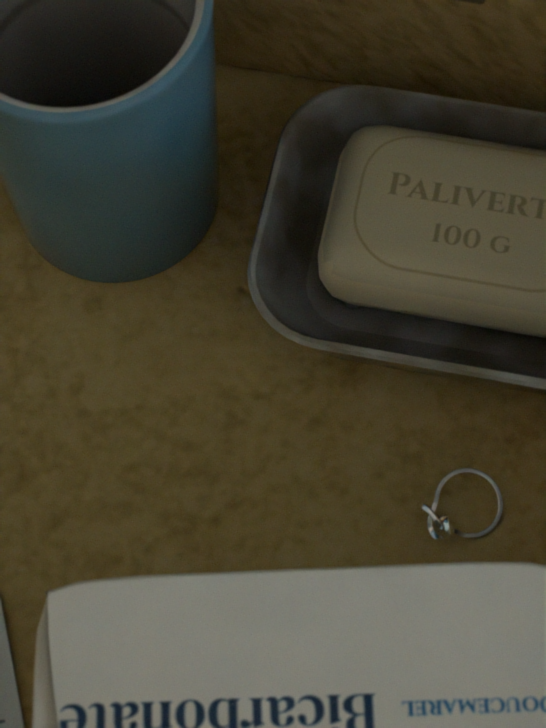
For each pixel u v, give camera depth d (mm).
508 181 490
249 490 494
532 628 307
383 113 524
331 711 302
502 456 496
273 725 302
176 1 474
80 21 499
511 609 309
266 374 509
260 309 492
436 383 506
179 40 490
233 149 540
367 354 484
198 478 496
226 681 305
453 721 301
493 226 484
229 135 543
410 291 483
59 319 518
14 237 530
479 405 502
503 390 504
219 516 491
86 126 432
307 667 306
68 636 309
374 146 496
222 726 302
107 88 530
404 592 310
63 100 527
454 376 491
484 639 307
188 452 500
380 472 495
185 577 313
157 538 489
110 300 520
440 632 307
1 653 475
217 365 511
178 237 507
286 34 528
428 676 304
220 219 530
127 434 503
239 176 536
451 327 506
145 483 496
